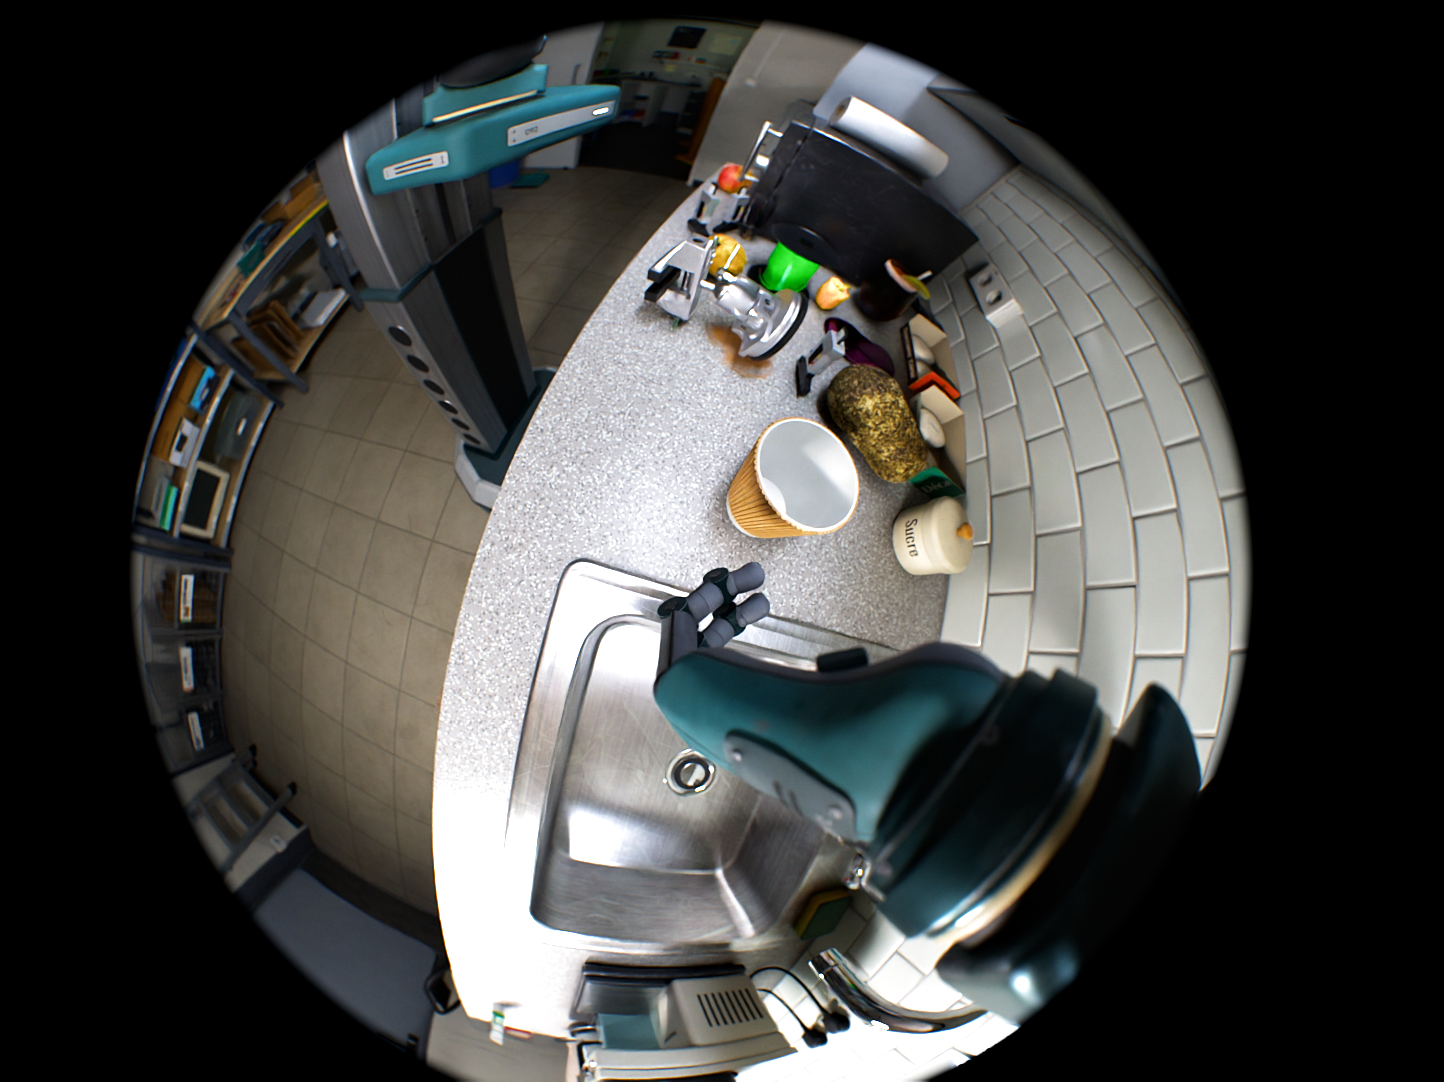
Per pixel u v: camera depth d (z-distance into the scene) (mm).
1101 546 198
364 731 894
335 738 838
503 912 250
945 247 291
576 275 1260
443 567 1059
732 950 312
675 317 357
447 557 1065
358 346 951
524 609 307
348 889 563
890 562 415
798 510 353
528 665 303
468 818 266
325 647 877
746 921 359
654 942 293
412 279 267
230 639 623
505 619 301
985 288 335
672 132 1652
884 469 379
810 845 373
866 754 56
